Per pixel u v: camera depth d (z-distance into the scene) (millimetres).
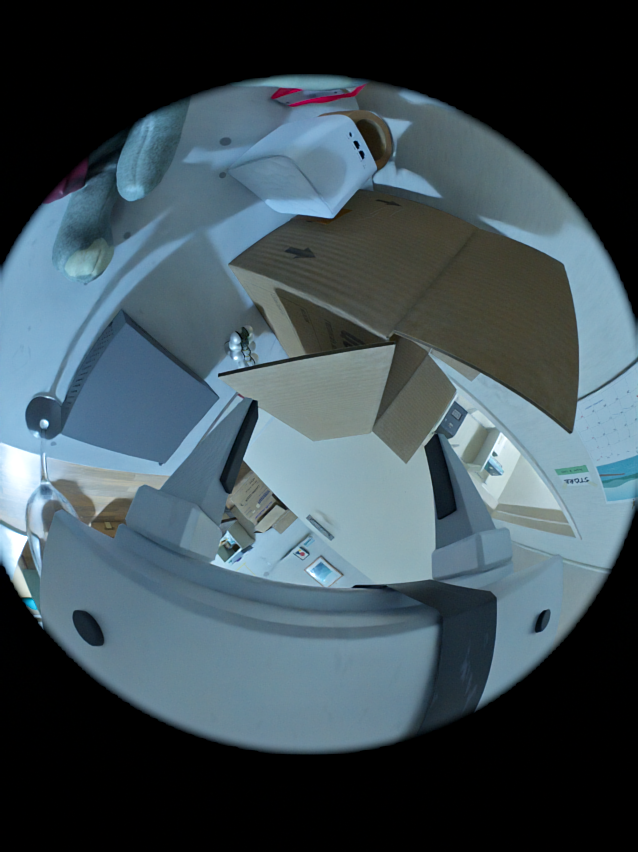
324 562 2537
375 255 139
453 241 129
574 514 245
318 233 163
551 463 325
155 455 220
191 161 62
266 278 160
